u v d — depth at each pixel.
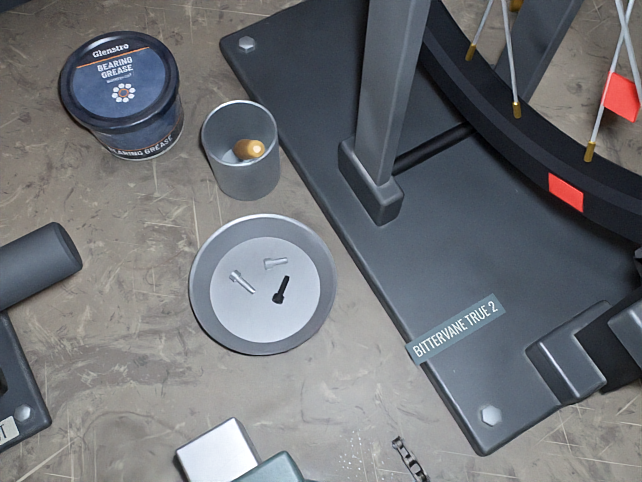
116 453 0.424
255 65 0.515
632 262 0.454
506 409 0.416
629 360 0.359
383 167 0.403
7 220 0.485
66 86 0.456
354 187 0.461
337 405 0.436
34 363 0.446
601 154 0.509
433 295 0.445
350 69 0.514
